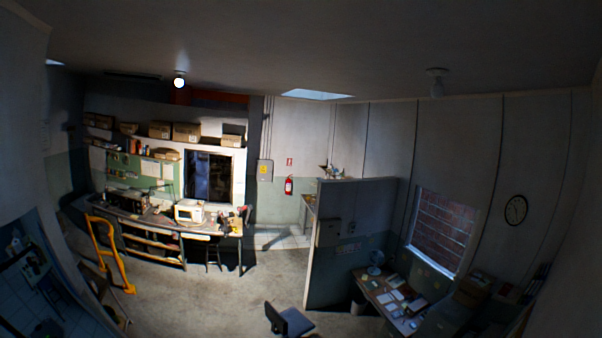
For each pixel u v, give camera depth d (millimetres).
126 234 2404
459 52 796
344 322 2028
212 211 3483
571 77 408
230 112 3646
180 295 2037
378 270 2368
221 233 2833
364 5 589
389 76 1536
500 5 377
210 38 1028
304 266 3410
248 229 4536
